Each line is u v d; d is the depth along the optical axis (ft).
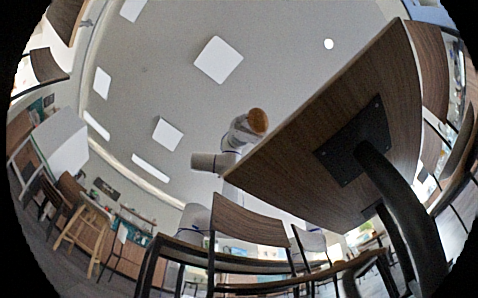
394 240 1.231
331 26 4.974
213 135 8.715
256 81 6.932
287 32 5.454
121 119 7.840
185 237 1.791
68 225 1.484
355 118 0.967
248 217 2.079
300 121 1.018
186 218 2.108
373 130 1.024
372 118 0.957
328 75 6.556
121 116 7.711
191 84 6.933
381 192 0.752
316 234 3.100
